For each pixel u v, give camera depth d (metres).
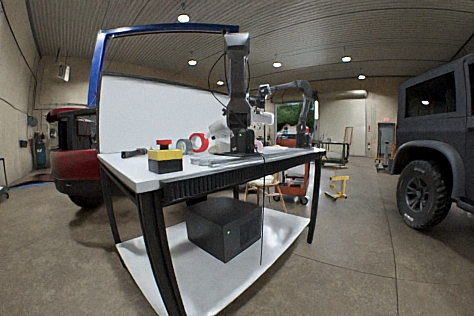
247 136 0.571
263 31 5.637
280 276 1.056
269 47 6.883
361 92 8.609
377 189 2.885
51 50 3.746
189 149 0.798
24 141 3.008
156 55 6.978
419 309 0.455
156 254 0.335
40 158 4.140
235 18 4.776
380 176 3.970
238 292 0.692
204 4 3.948
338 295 0.798
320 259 1.198
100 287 0.734
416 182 1.388
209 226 0.960
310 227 1.434
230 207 1.153
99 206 2.027
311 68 8.918
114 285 0.795
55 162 1.092
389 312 0.542
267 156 0.683
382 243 1.236
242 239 1.025
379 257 1.059
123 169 0.418
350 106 9.475
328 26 4.775
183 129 1.442
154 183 0.324
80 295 0.599
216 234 0.927
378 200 2.318
